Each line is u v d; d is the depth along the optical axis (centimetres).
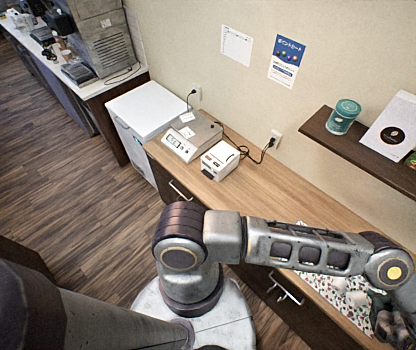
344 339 108.4
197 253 50.1
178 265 51.8
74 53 204.2
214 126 151.7
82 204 222.0
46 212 216.3
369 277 52.2
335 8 81.5
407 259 50.9
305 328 139.9
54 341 7.4
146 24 165.1
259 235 51.1
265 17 101.1
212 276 58.9
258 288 161.4
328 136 93.4
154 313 61.9
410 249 119.1
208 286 58.5
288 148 138.3
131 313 18.6
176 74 175.7
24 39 220.6
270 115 132.9
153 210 220.5
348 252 51.5
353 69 88.8
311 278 110.0
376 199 115.8
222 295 64.8
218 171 129.8
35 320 6.7
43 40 209.4
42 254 194.6
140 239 204.2
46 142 265.4
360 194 120.9
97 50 170.8
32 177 237.9
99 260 193.1
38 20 244.0
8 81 328.5
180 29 143.5
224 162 132.7
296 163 141.0
